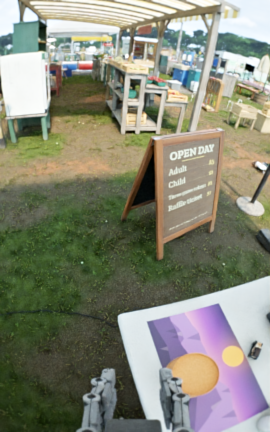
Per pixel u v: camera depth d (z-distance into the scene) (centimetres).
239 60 1594.9
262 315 59.0
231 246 178.6
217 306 60.8
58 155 265.1
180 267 158.2
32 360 96.9
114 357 105.9
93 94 542.2
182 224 159.8
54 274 141.9
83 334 113.9
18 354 97.7
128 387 93.5
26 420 69.4
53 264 147.8
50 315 119.6
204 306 60.7
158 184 129.2
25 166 239.8
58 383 89.9
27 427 66.2
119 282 143.8
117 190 220.7
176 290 143.3
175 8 285.2
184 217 157.7
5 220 173.1
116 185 227.1
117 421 9.2
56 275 141.5
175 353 49.5
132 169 254.5
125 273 149.8
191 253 169.2
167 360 47.9
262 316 58.7
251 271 160.1
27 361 95.8
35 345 103.9
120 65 298.9
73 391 87.9
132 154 283.6
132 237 175.8
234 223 201.3
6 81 223.2
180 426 10.9
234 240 184.3
